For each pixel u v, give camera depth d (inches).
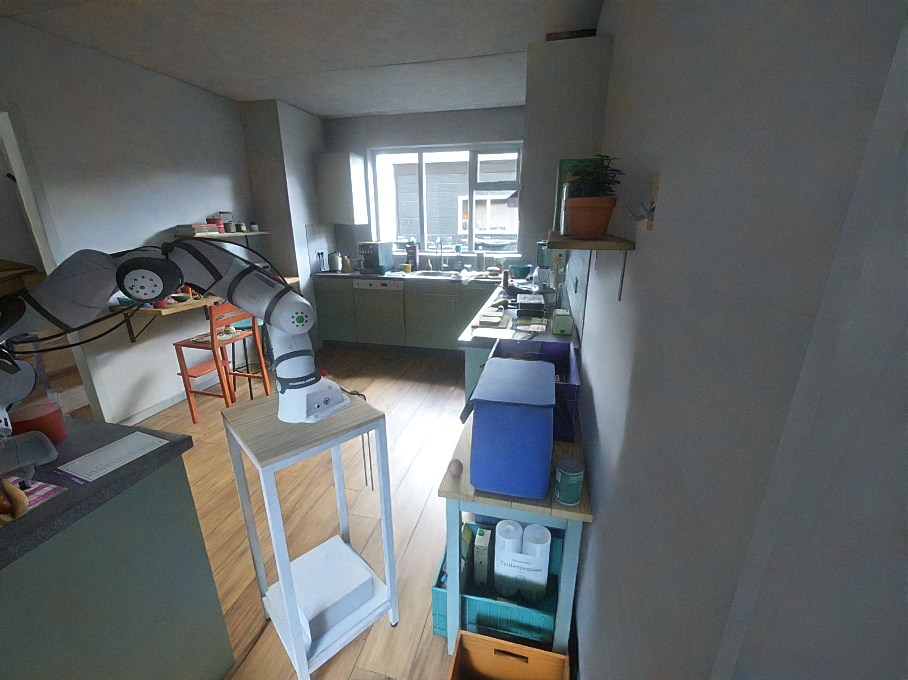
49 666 32.74
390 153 174.96
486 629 54.66
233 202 147.49
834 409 2.05
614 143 49.89
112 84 104.96
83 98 98.79
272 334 44.69
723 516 2.84
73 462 39.71
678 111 4.60
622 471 6.17
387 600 56.80
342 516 64.83
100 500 35.68
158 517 41.41
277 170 151.34
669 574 3.83
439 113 160.74
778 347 2.32
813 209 2.10
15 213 160.43
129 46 98.82
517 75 120.26
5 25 84.11
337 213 171.02
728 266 3.04
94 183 102.45
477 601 53.58
